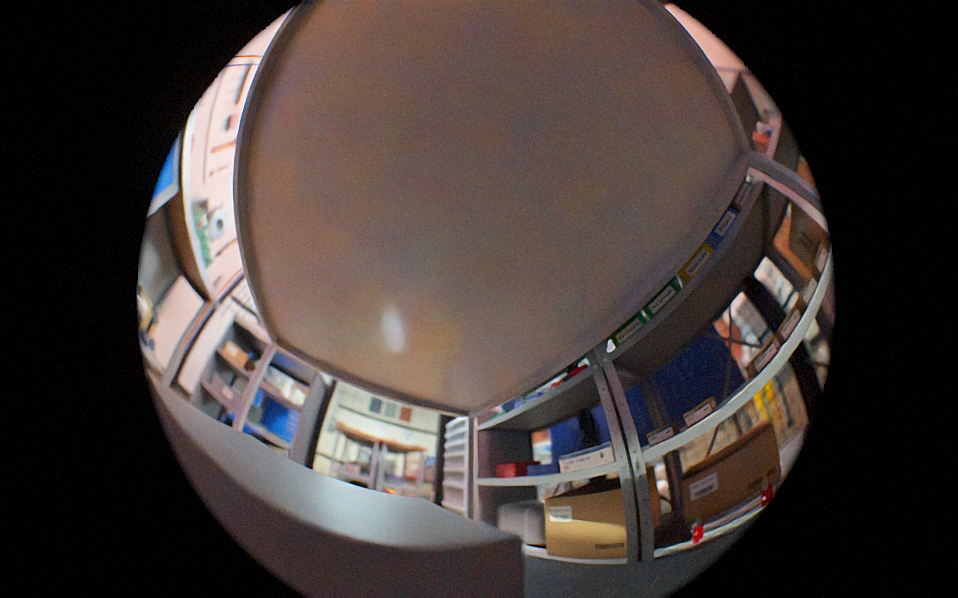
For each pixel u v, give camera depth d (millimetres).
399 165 253
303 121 155
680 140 177
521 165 262
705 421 208
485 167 265
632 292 430
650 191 264
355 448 5448
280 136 154
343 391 6782
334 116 172
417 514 140
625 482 297
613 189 275
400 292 422
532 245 355
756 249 254
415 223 322
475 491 777
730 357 362
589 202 296
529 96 187
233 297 902
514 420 1007
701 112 107
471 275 397
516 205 306
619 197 283
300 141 180
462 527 113
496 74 163
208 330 586
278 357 884
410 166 257
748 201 167
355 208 292
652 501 293
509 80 170
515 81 170
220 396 338
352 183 261
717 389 505
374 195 281
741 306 1135
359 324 494
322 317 478
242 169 144
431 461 6471
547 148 242
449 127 221
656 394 637
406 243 347
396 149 235
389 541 55
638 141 207
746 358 1820
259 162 167
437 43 117
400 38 97
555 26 85
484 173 271
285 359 883
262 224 265
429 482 5782
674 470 353
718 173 184
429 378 687
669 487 323
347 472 1635
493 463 994
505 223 328
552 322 493
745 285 346
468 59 143
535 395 867
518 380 699
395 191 282
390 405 7598
